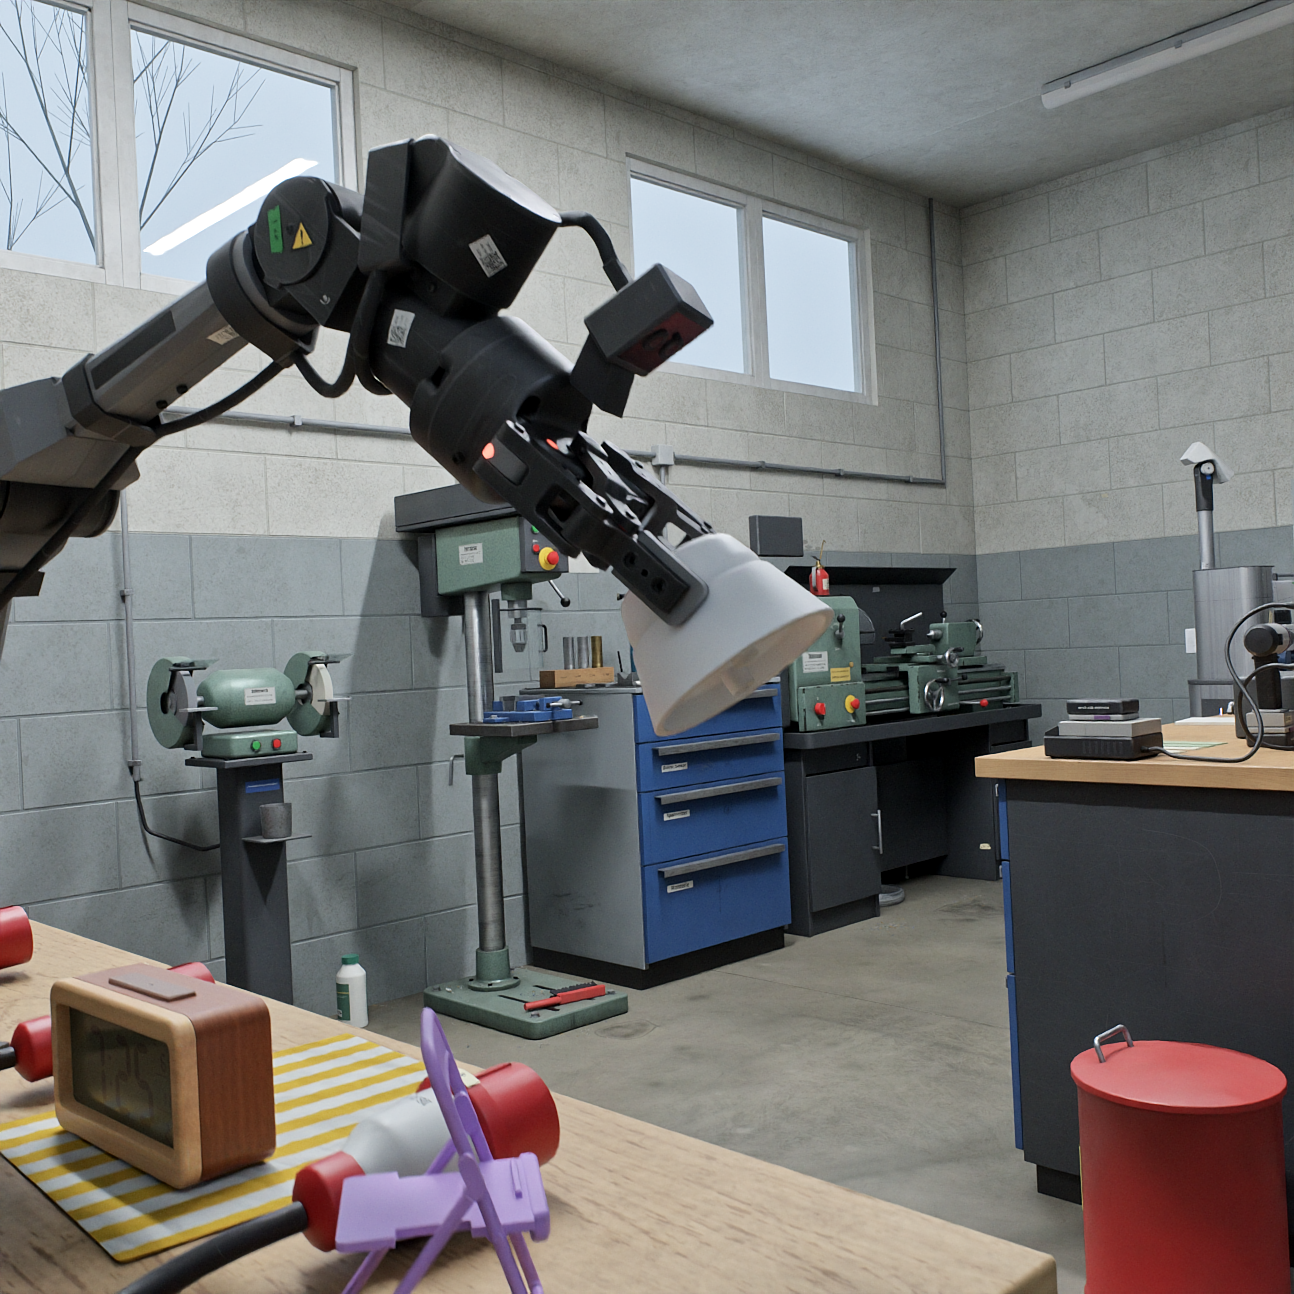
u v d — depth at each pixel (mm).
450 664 4459
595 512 511
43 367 3556
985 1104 3066
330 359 4176
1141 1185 1969
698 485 5349
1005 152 6018
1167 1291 1950
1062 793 2497
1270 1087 1980
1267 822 2227
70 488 772
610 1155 651
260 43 4075
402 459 4353
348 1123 708
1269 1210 1952
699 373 5419
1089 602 6354
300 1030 898
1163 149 6023
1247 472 5802
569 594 4843
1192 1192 1934
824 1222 566
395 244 578
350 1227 455
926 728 5323
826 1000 4005
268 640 3992
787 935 4907
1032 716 5910
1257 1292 1937
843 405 6049
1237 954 2271
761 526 5094
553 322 4835
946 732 5919
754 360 5667
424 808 4366
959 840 5888
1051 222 6432
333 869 4120
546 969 4559
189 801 3801
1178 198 5980
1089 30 4822
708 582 532
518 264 586
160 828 3738
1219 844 2287
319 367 4147
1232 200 5808
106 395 711
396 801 4291
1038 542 6538
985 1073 3279
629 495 578
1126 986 2418
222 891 3600
